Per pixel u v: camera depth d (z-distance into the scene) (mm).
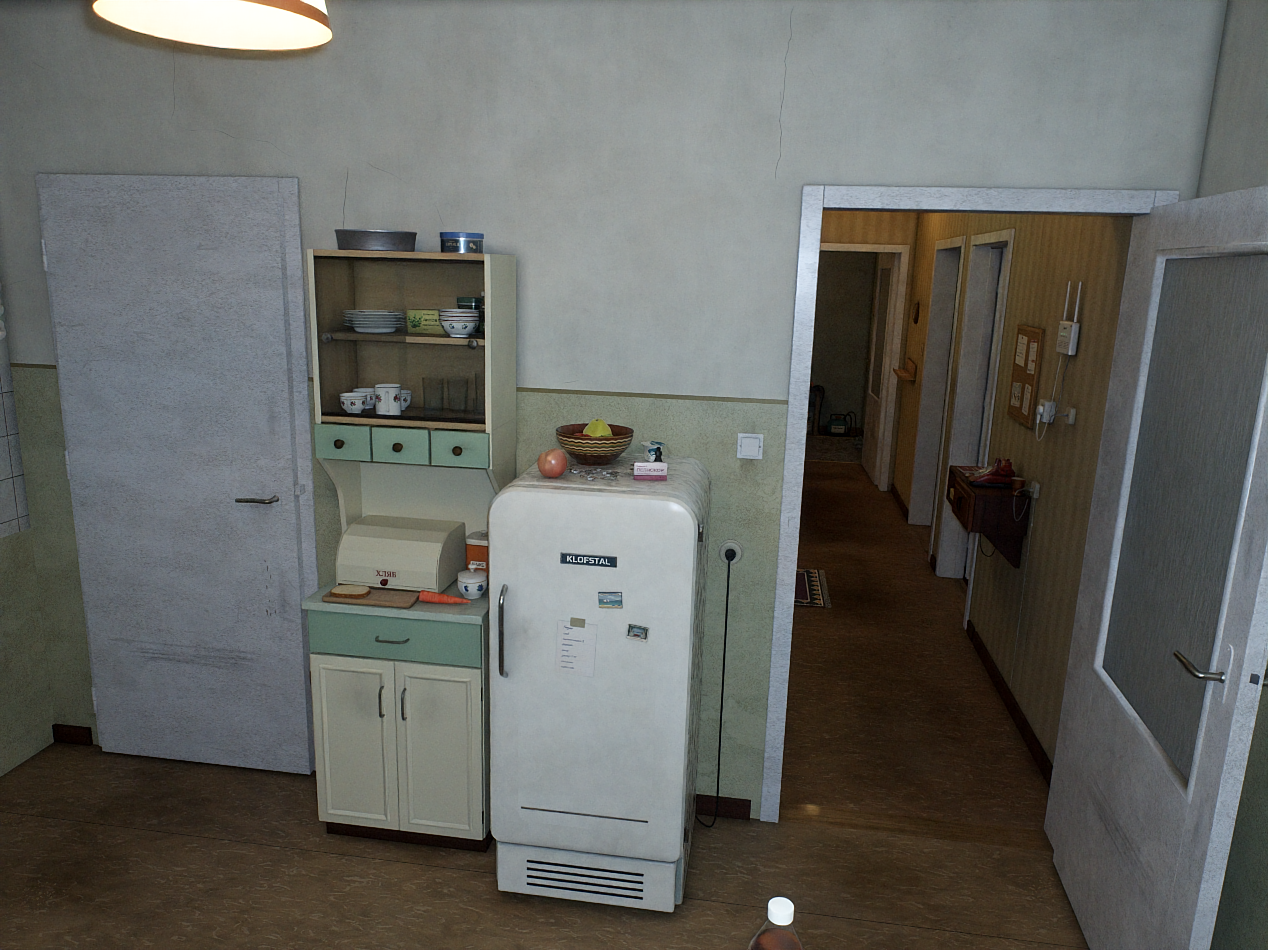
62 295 3071
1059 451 3577
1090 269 3354
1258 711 2074
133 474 3179
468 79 2770
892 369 7802
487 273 2598
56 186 3034
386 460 2748
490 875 2831
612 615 2416
